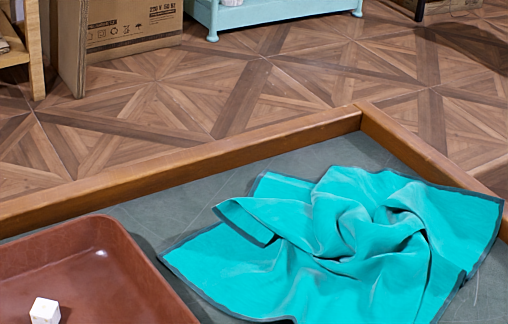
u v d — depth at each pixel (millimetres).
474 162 2002
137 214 500
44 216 472
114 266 442
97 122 2017
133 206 508
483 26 3092
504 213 502
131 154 1884
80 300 414
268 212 470
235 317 420
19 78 2234
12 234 462
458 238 504
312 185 549
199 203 518
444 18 3114
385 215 483
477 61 2695
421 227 463
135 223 491
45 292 416
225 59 2467
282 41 2656
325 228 461
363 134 628
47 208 470
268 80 2346
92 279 431
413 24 2984
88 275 434
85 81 2242
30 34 1954
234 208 480
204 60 2446
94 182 494
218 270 453
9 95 2126
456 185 539
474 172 1953
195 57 2463
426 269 448
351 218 460
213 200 523
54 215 477
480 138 2134
